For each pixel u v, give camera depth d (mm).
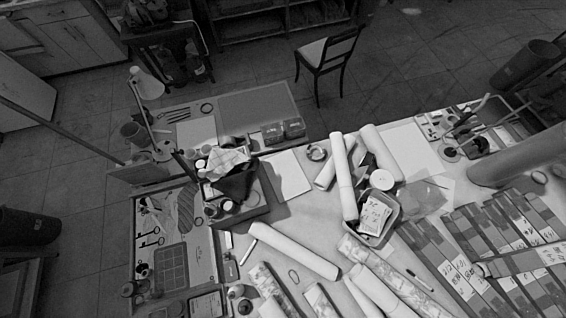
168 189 1223
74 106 2480
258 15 2806
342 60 2090
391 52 2725
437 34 2845
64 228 1905
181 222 1141
